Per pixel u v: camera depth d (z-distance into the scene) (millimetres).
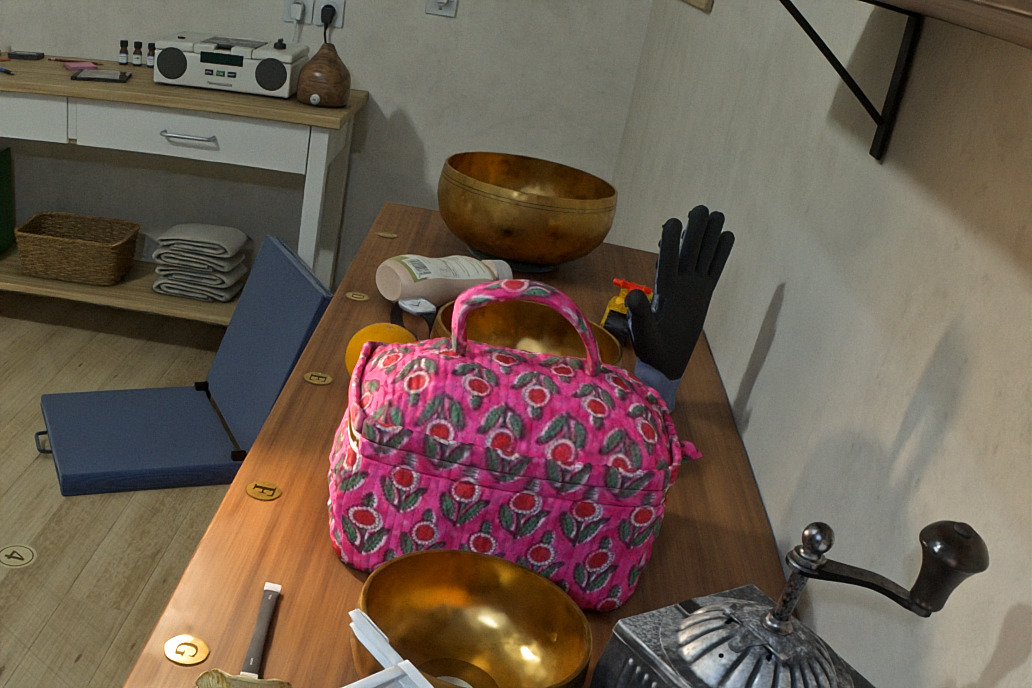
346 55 2601
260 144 2400
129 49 2737
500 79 2531
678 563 829
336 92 2348
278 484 878
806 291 911
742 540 868
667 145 1819
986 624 499
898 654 601
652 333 981
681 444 793
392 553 755
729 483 951
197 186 2934
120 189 3000
